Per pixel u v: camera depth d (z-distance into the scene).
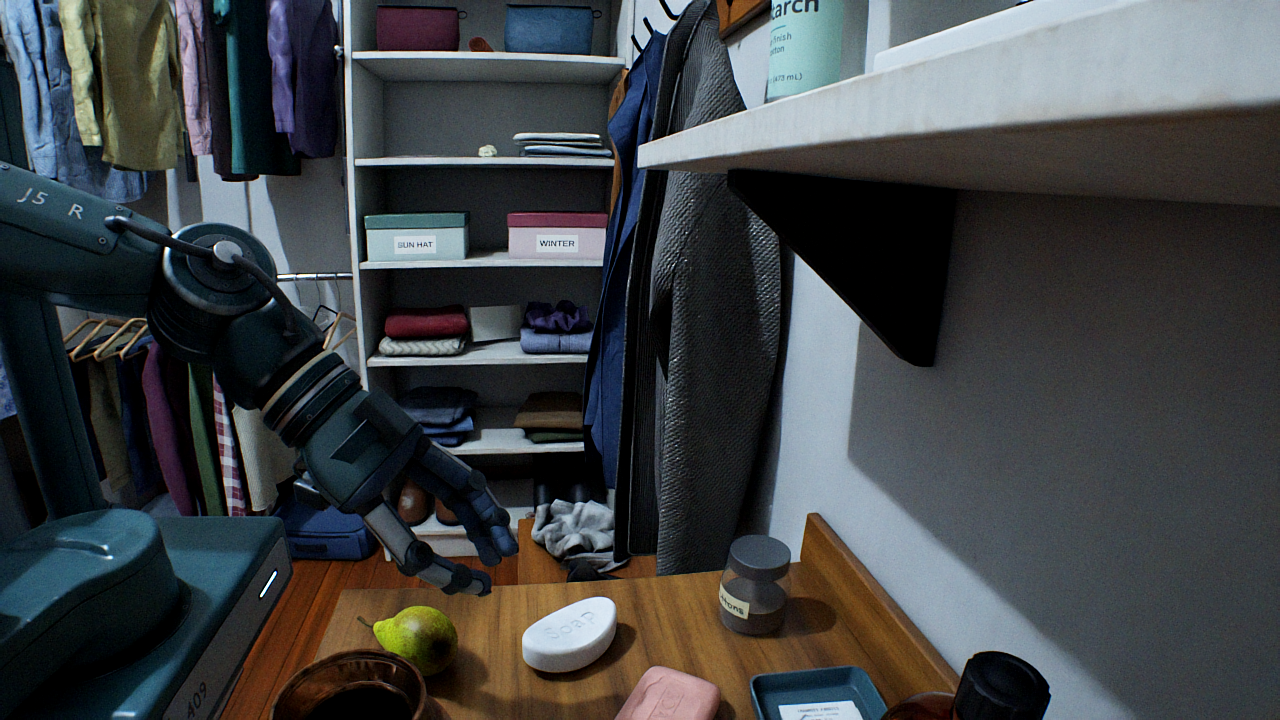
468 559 2.039
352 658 0.351
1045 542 0.325
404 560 0.327
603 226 1.800
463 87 1.950
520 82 1.980
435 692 0.439
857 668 0.454
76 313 1.698
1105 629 0.280
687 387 0.685
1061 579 0.312
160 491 2.131
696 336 0.676
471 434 2.039
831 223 0.387
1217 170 0.117
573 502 2.099
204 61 1.368
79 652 0.359
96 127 1.336
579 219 1.785
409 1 1.831
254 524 0.576
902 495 0.477
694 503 0.732
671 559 0.761
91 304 0.278
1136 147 0.100
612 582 0.595
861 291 0.405
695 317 0.669
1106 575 0.282
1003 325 0.361
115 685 0.360
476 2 1.872
